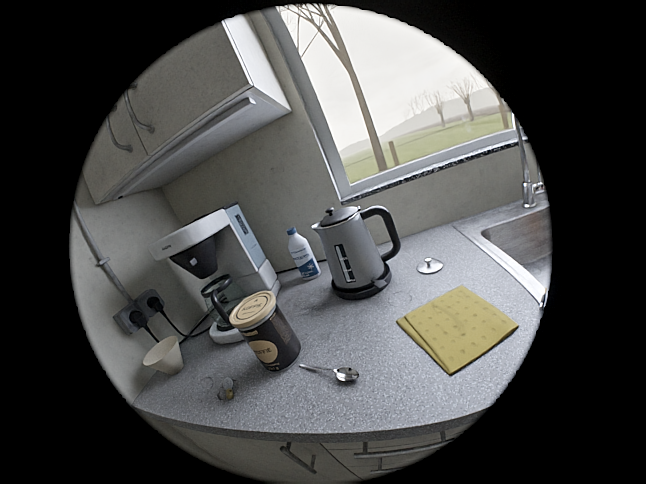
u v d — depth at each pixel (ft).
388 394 1.019
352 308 1.760
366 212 1.760
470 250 1.768
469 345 1.036
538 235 1.844
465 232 2.028
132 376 1.773
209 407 1.353
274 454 1.568
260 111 1.776
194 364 1.879
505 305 1.145
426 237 2.300
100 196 1.756
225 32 1.081
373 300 1.743
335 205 2.535
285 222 2.735
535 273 1.779
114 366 1.638
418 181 2.267
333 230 1.703
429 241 2.200
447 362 1.015
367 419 0.946
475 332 1.083
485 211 2.238
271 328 1.354
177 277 2.702
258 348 1.366
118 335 1.805
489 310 1.158
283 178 2.505
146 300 2.067
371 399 1.032
